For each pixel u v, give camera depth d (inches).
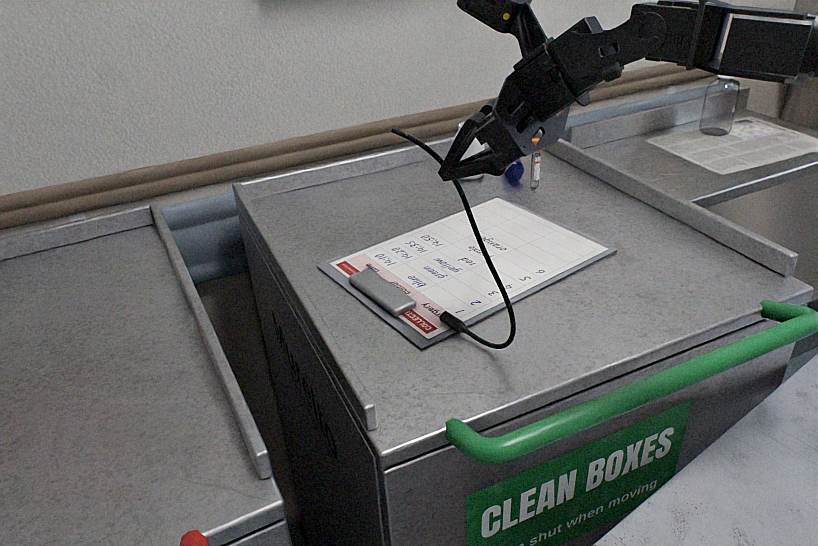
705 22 16.72
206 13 37.16
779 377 31.88
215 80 39.07
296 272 32.58
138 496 20.97
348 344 27.33
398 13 42.23
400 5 42.04
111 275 33.17
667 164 48.03
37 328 29.40
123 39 35.90
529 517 27.89
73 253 35.40
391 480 22.83
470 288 30.30
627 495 30.75
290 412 42.94
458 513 25.52
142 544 19.42
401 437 22.65
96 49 35.54
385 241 34.60
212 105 39.66
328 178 41.95
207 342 26.02
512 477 25.93
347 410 25.10
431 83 45.63
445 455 23.48
